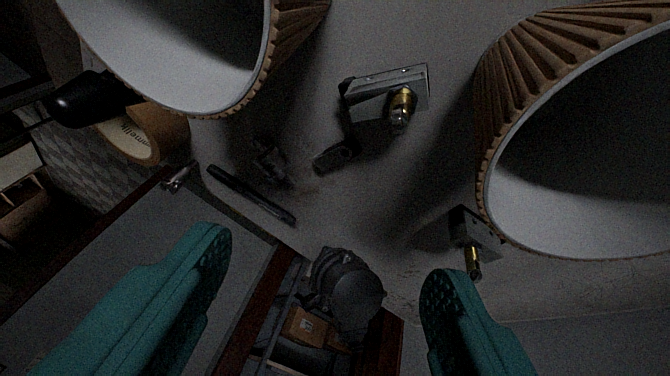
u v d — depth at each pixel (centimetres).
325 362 184.7
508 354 5.7
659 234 8.2
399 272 36.5
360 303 26.0
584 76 13.0
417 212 26.0
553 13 8.9
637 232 8.8
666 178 8.6
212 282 7.5
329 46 16.5
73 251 115.1
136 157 25.4
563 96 14.1
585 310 30.7
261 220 36.8
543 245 9.9
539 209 11.2
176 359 5.8
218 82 11.3
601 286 26.3
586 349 30.7
